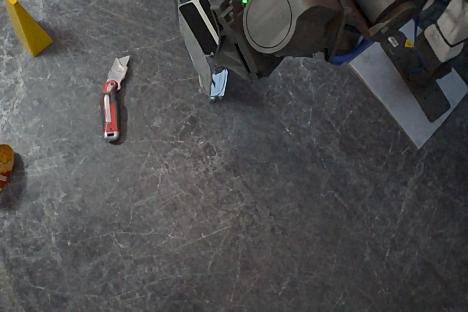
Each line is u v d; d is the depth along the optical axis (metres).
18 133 0.704
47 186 0.664
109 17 0.800
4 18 0.810
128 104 0.724
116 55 0.764
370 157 0.674
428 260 0.587
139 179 0.669
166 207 0.650
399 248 0.602
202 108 0.719
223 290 0.592
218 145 0.691
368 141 0.686
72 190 0.662
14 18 0.695
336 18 0.317
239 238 0.626
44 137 0.700
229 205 0.649
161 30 0.785
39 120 0.714
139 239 0.628
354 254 0.605
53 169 0.677
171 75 0.745
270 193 0.655
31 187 0.663
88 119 0.713
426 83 0.683
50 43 0.777
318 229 0.627
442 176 0.651
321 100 0.721
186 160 0.681
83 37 0.783
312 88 0.730
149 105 0.722
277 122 0.705
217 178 0.668
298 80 0.737
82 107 0.723
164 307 0.581
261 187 0.660
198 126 0.705
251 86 0.734
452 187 0.640
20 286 0.590
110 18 0.799
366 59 0.741
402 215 0.627
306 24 0.308
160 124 0.708
